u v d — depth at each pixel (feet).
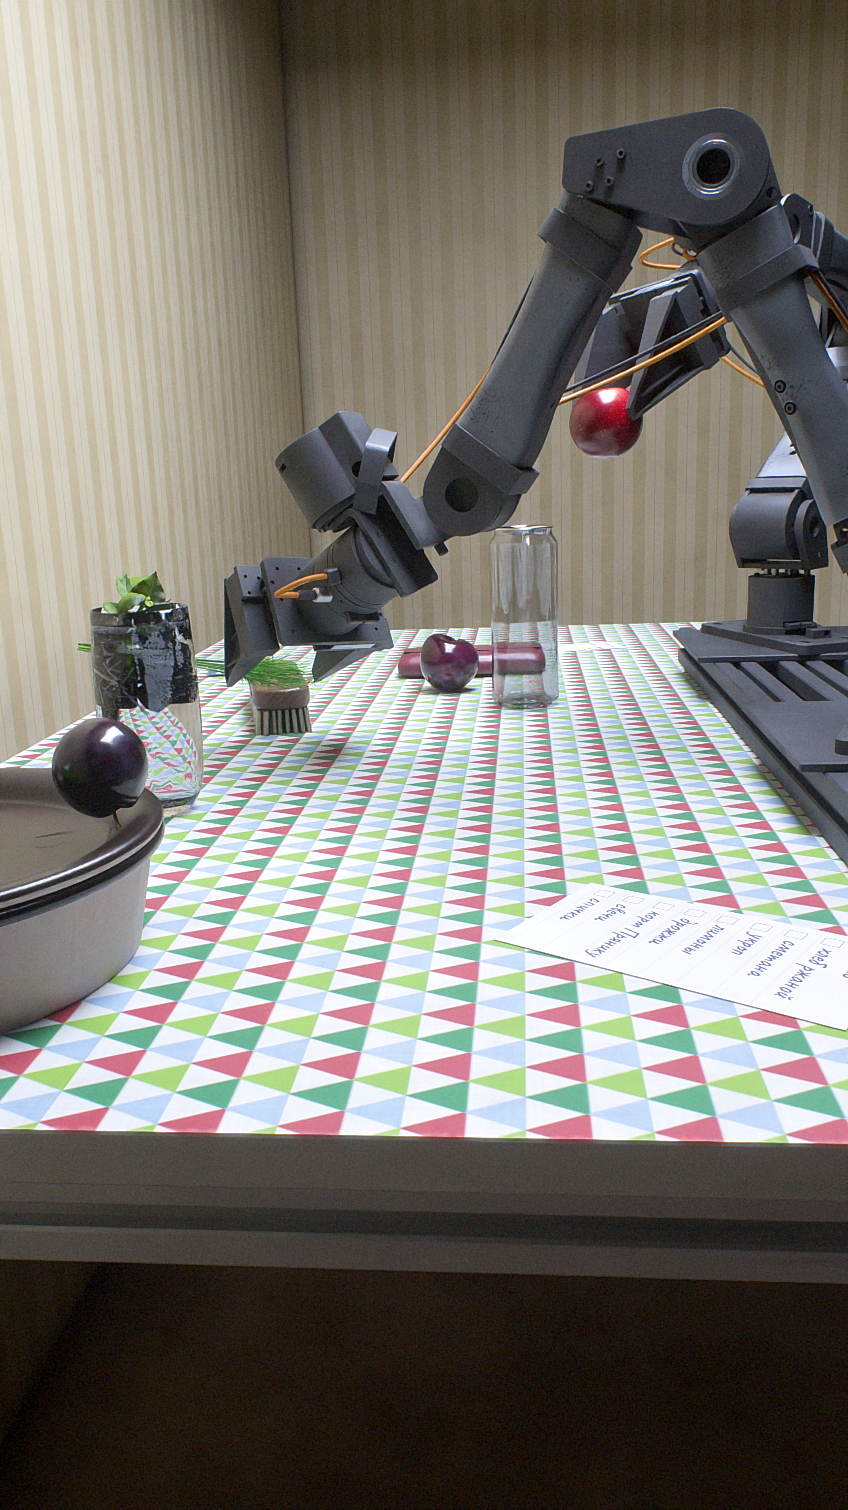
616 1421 3.862
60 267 4.476
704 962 1.727
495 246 8.793
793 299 2.317
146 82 5.519
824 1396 3.931
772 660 3.544
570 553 9.302
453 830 2.424
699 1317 4.318
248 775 2.947
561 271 2.438
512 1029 1.547
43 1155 1.358
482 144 8.627
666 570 9.260
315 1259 1.397
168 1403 4.011
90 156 4.798
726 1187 1.286
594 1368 4.093
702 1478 3.632
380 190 8.776
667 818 2.449
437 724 3.463
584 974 1.707
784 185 8.494
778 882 2.050
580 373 3.182
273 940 1.879
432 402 9.120
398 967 1.757
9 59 4.057
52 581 4.364
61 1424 3.939
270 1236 1.396
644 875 2.112
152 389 5.550
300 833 2.445
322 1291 4.536
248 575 2.966
